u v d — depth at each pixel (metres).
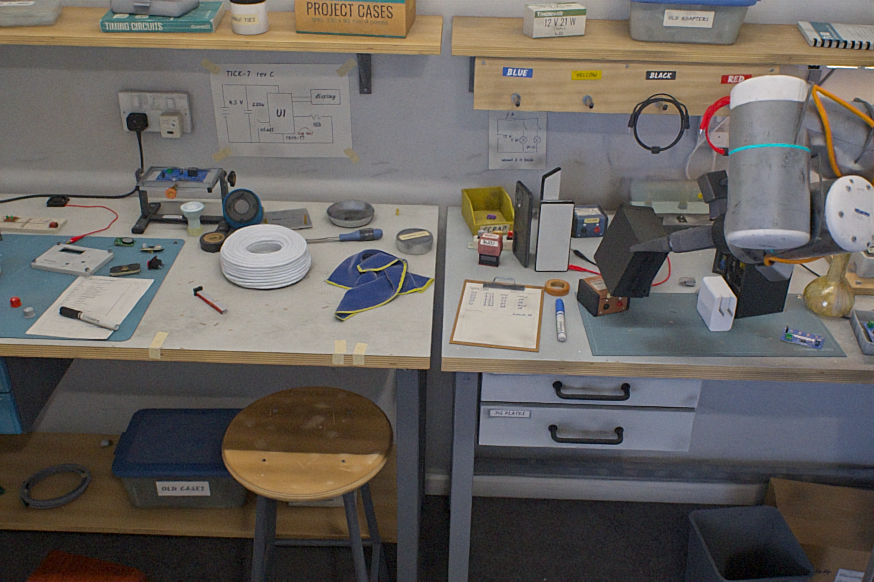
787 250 1.207
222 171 1.923
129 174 2.081
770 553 2.166
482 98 1.745
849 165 1.178
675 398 1.628
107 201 2.063
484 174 2.055
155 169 1.955
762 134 1.144
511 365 1.562
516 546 2.367
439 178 2.063
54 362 1.844
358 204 2.038
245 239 1.799
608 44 1.711
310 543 2.079
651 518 2.462
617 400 1.586
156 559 2.308
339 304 1.684
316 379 2.356
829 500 2.261
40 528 2.126
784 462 2.449
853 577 2.153
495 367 1.565
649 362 1.553
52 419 2.449
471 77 1.937
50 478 2.255
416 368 1.571
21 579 2.245
